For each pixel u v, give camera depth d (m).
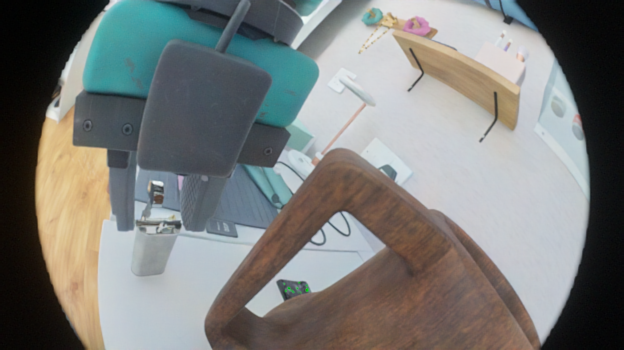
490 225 0.338
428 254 0.051
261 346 0.080
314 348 0.068
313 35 0.921
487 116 0.373
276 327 0.090
